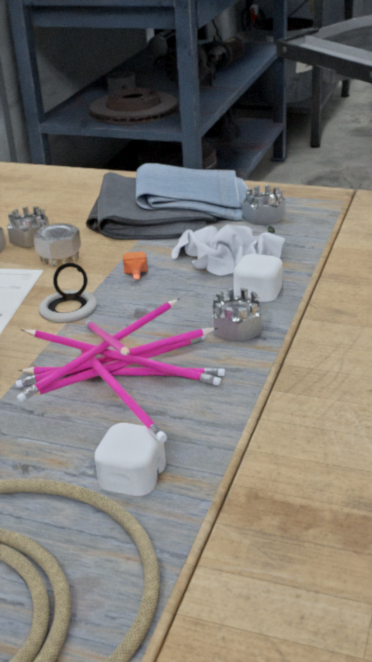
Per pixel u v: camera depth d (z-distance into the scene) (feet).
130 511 1.951
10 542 1.853
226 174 3.669
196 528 1.894
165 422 2.233
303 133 12.165
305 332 2.588
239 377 2.395
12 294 2.893
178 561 1.812
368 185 10.359
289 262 2.992
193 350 2.529
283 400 2.294
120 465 1.959
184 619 1.681
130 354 2.403
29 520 1.942
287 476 2.030
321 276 2.896
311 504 1.943
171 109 8.089
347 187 10.337
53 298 2.824
